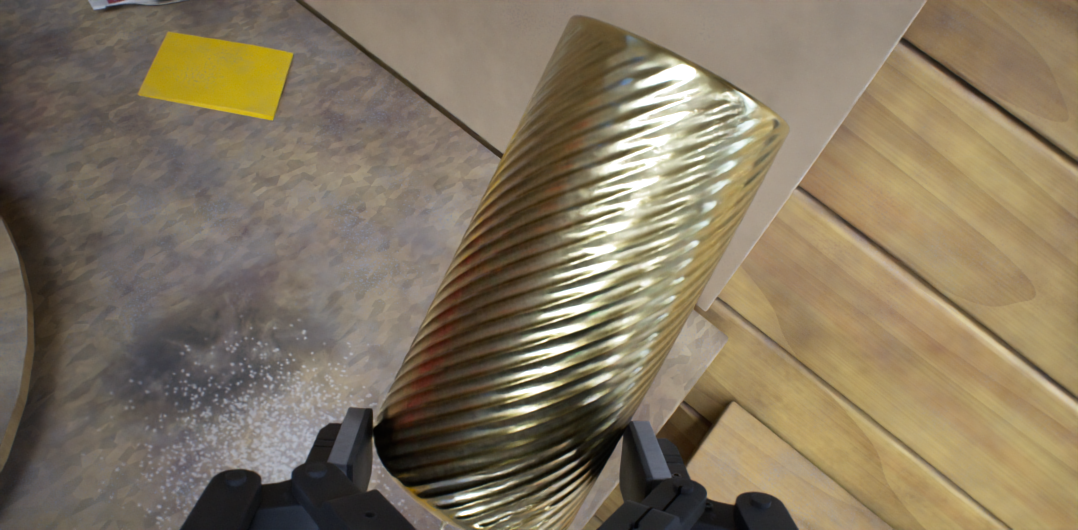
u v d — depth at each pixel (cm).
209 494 18.5
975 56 32.8
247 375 38.3
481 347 21.5
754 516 19.2
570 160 20.7
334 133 49.4
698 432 55.5
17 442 33.3
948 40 33.1
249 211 44.2
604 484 39.8
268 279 41.9
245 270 41.8
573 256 20.7
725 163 20.6
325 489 19.2
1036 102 32.1
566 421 21.6
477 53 48.7
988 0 31.3
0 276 34.7
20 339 33.2
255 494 18.7
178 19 52.0
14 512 31.6
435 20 49.4
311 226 44.7
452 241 46.7
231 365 38.4
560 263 20.8
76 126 44.5
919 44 34.0
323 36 54.6
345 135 49.5
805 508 47.7
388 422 23.3
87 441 34.2
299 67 52.1
